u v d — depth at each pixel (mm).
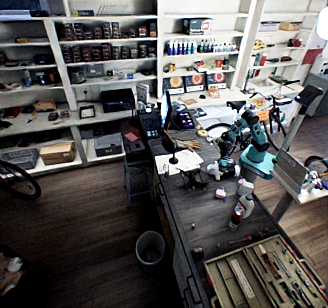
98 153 2811
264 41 3155
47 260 1841
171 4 2450
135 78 2610
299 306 937
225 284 1018
